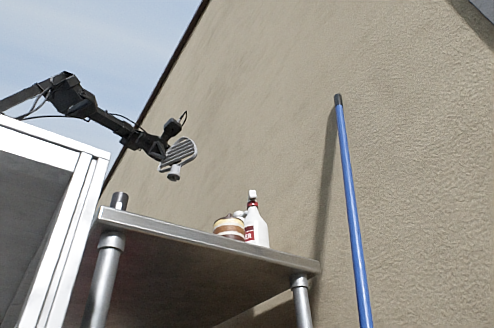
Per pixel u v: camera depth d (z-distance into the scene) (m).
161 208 2.592
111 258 0.653
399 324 0.729
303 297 0.883
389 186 0.868
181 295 1.008
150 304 1.058
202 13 3.749
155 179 3.068
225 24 2.764
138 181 3.712
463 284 0.648
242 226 0.887
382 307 0.775
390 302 0.763
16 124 0.442
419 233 0.758
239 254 0.806
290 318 1.017
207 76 2.711
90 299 0.601
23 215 0.599
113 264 0.650
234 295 1.034
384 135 0.938
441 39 0.880
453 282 0.665
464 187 0.706
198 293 1.003
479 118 0.727
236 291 1.007
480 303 0.615
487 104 0.722
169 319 1.199
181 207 2.201
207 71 2.761
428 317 0.683
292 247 1.117
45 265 0.373
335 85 1.208
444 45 0.866
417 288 0.721
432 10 0.938
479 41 0.786
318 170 1.133
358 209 0.930
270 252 0.861
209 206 1.816
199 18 3.802
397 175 0.858
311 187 1.135
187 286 0.952
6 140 0.425
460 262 0.666
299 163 1.239
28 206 0.578
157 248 0.755
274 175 1.359
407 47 0.972
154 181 3.075
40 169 0.446
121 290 0.948
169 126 1.062
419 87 0.889
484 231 0.647
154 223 0.715
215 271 0.877
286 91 1.504
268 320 1.100
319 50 1.379
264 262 0.849
